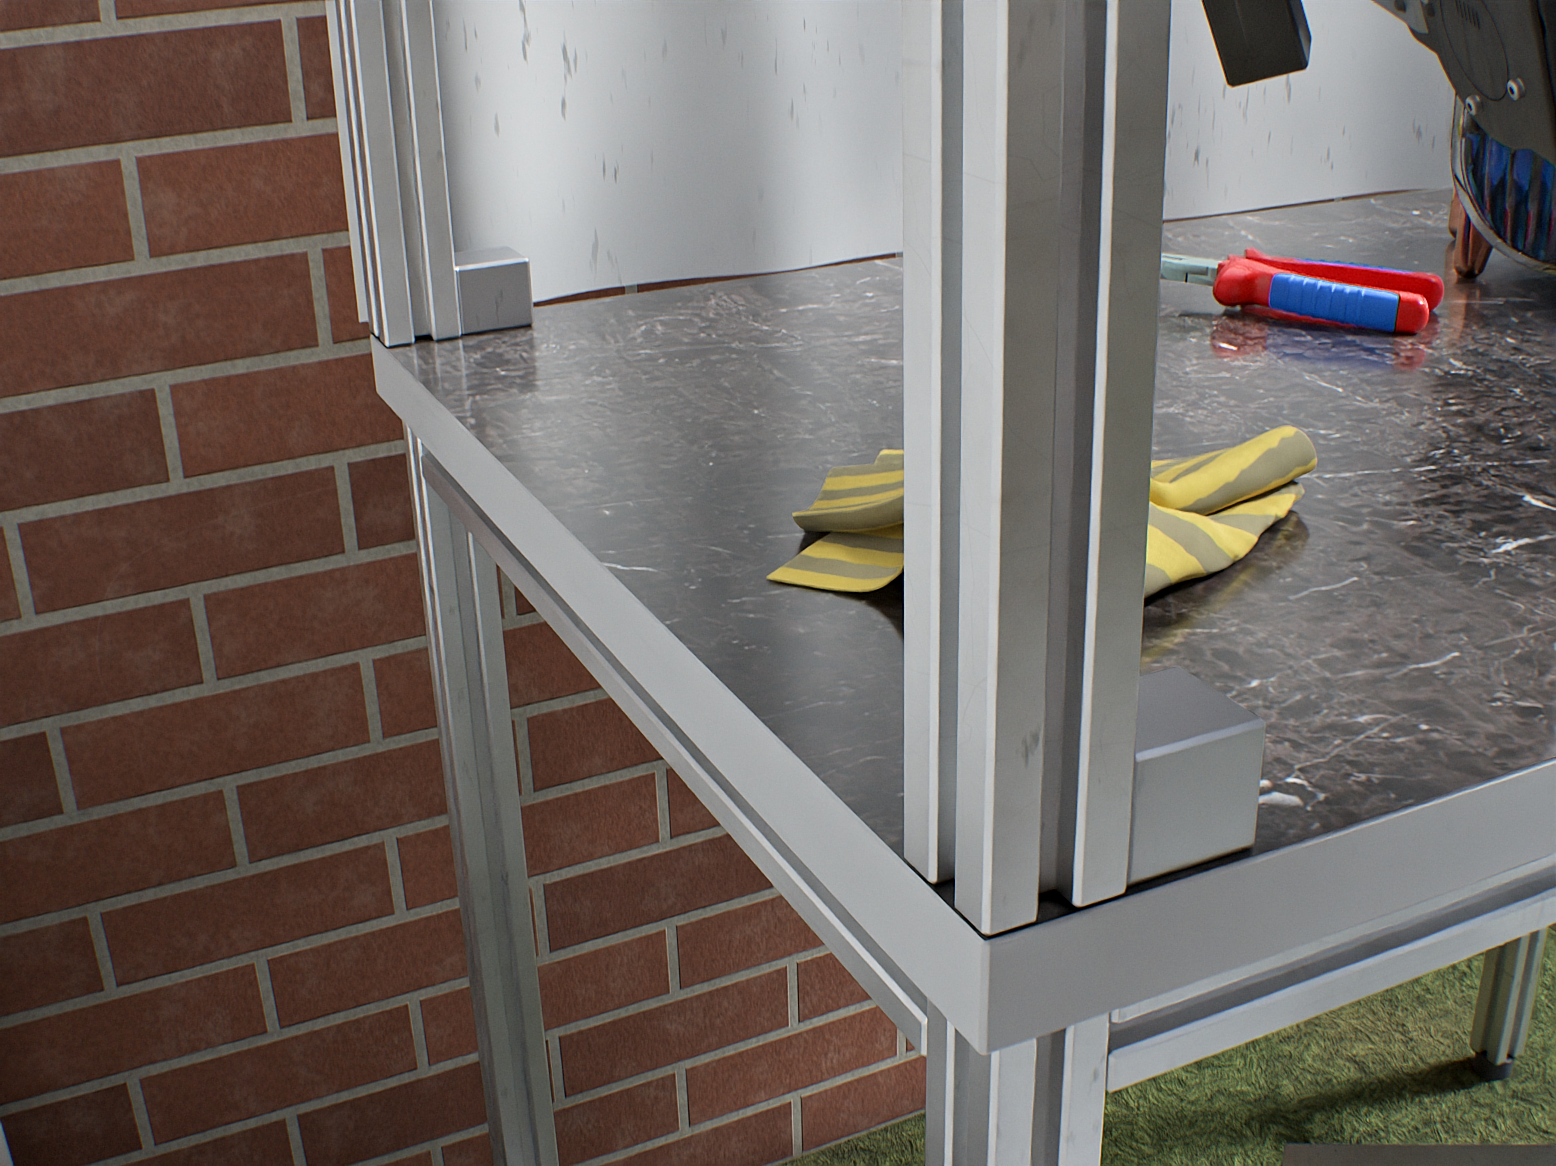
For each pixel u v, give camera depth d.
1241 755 0.421
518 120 0.935
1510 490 0.660
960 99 0.355
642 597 0.593
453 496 0.862
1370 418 0.744
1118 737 0.399
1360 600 0.571
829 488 0.680
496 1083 1.076
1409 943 0.491
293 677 1.142
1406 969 0.492
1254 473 0.621
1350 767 0.471
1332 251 1.035
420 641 1.174
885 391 0.798
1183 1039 0.461
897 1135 1.514
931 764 0.413
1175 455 0.707
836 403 0.784
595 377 0.834
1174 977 0.436
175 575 1.084
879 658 0.544
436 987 1.272
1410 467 0.687
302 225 1.046
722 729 0.539
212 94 0.997
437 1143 1.320
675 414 0.777
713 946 1.373
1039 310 0.351
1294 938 0.450
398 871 1.226
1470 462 0.690
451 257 0.893
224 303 1.041
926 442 0.384
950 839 0.422
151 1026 1.181
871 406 0.778
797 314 0.930
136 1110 1.197
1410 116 1.188
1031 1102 0.445
